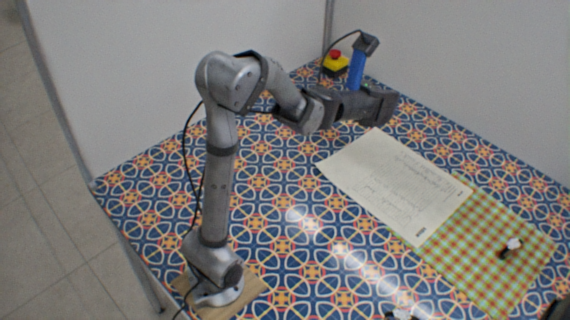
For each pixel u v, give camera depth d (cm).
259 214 96.8
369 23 127.9
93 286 157.5
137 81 98.8
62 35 78.7
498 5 94.4
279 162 109.3
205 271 72.1
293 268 86.4
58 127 229.8
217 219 67.2
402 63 126.3
